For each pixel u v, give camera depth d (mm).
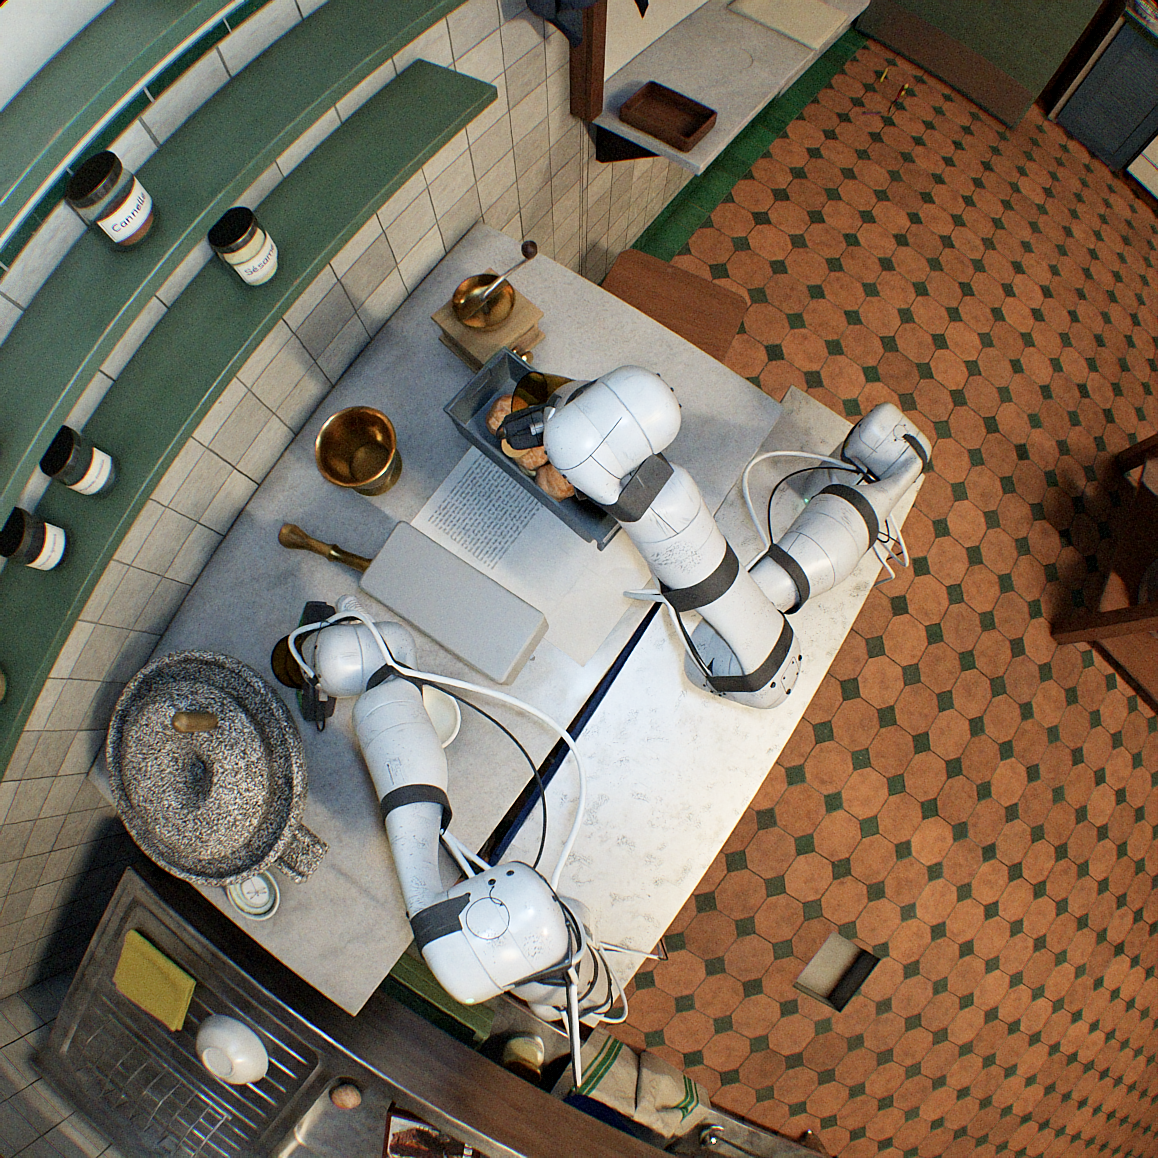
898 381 2121
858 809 1958
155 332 696
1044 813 1949
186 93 501
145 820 882
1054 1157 1749
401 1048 1151
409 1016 1289
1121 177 2295
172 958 1047
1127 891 1905
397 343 1176
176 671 968
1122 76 1763
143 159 518
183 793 908
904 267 2178
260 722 963
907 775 1969
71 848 1134
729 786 1193
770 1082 1846
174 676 968
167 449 678
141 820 894
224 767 889
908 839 1945
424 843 579
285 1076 1022
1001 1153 1770
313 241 708
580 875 1174
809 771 1972
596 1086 1560
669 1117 1580
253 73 533
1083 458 2099
